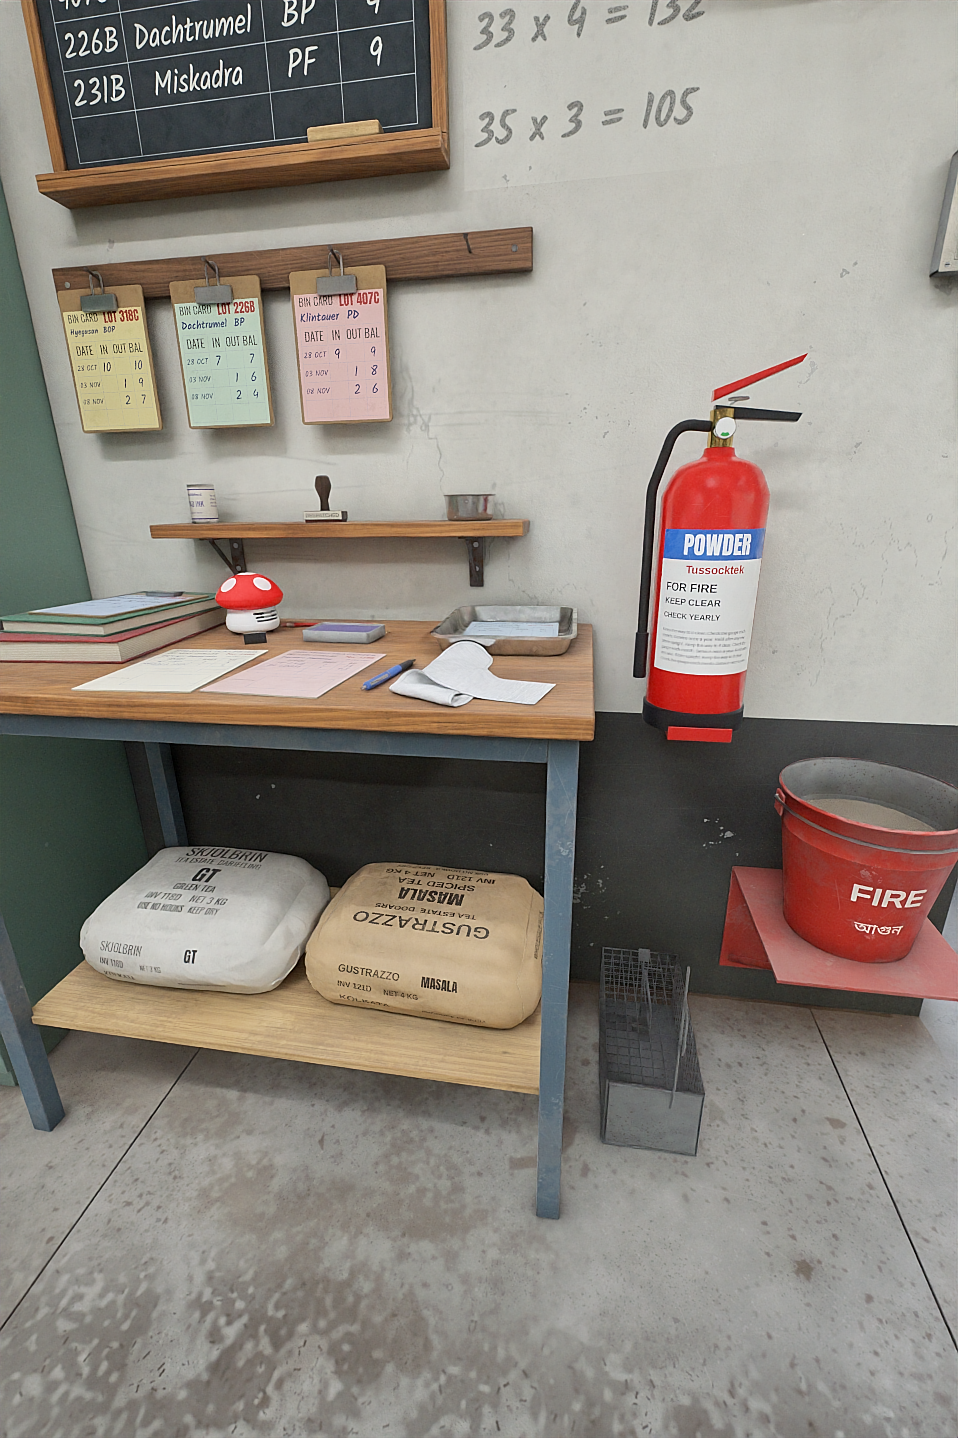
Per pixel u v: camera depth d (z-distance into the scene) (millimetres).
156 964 965
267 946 969
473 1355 741
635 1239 855
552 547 1038
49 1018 963
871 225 833
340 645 924
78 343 1021
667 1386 713
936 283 841
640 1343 749
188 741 721
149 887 1046
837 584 984
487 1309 783
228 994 1005
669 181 853
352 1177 939
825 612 1000
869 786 1033
